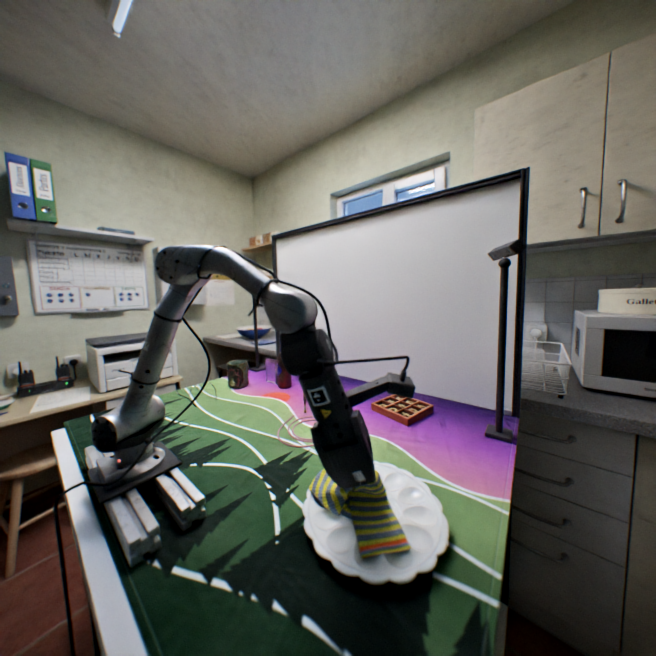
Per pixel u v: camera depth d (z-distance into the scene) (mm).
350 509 447
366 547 378
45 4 1071
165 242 2079
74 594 1083
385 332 1073
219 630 302
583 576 804
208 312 2371
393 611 316
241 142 2059
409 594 333
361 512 441
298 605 324
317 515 438
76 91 1519
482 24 1195
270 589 343
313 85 1518
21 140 1488
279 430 742
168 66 1371
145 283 1973
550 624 921
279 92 1564
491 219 806
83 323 1719
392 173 1719
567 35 1129
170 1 1072
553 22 1154
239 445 678
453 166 1459
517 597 981
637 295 850
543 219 990
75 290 1676
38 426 1537
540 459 850
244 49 1287
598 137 881
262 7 1102
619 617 759
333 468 411
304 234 1323
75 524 453
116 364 1459
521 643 899
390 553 376
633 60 820
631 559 734
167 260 422
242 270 414
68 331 1665
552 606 861
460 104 1412
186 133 1930
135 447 507
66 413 1627
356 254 1133
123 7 1012
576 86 905
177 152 2124
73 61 1329
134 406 497
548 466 838
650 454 695
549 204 975
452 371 917
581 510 794
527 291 1283
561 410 776
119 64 1352
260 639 293
